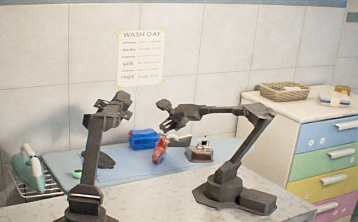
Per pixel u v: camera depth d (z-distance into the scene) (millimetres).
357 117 2214
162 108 1787
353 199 2523
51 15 1783
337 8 2472
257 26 2270
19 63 1804
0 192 1997
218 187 1617
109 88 2040
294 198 1700
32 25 1764
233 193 1624
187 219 1526
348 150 2248
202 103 2312
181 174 1850
